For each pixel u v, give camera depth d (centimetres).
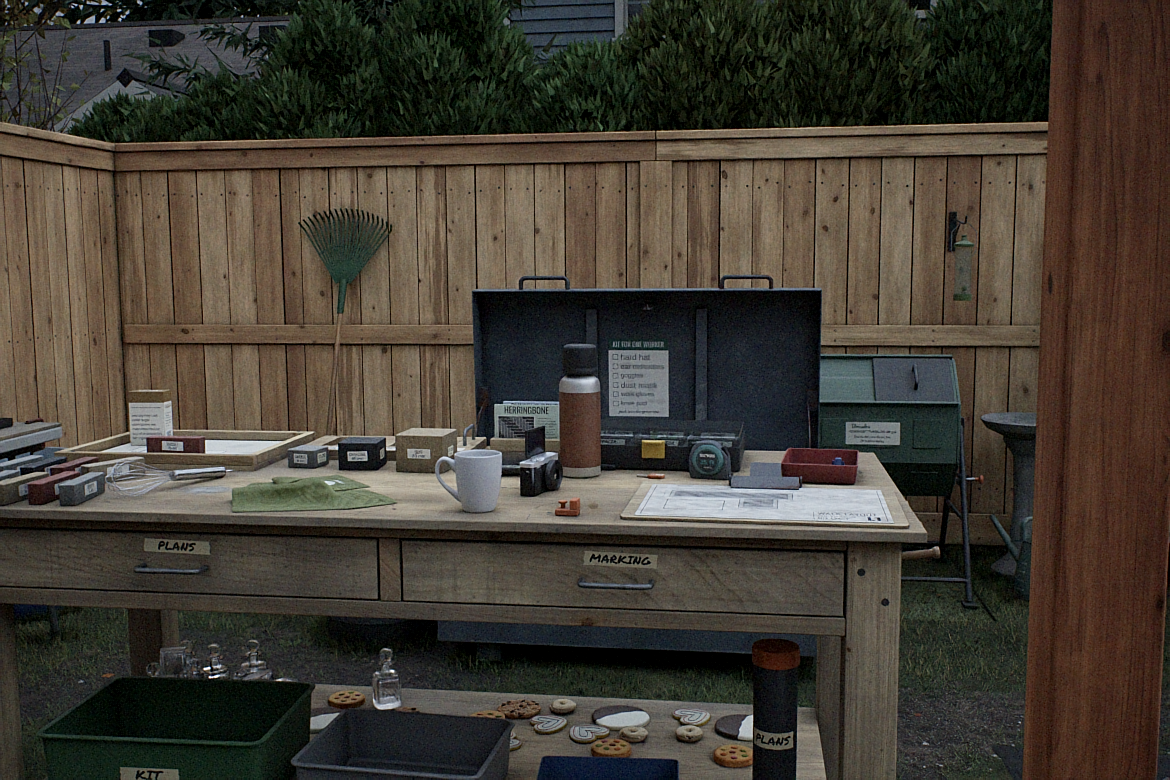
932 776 289.1
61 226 509.2
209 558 208.7
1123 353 92.3
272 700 247.2
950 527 512.0
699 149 508.7
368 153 530.1
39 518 208.8
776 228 509.5
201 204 546.1
